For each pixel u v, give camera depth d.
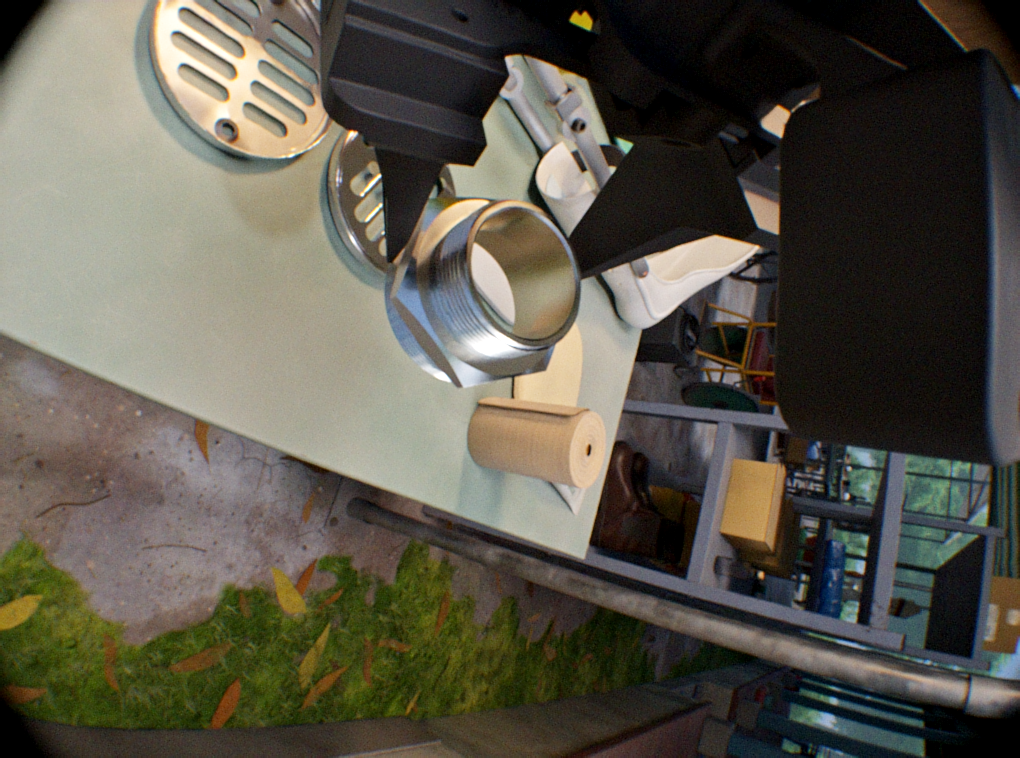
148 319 0.237
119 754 0.762
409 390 0.380
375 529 1.347
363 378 0.346
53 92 0.191
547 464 0.393
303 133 0.291
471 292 0.147
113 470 0.845
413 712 1.510
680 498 1.717
